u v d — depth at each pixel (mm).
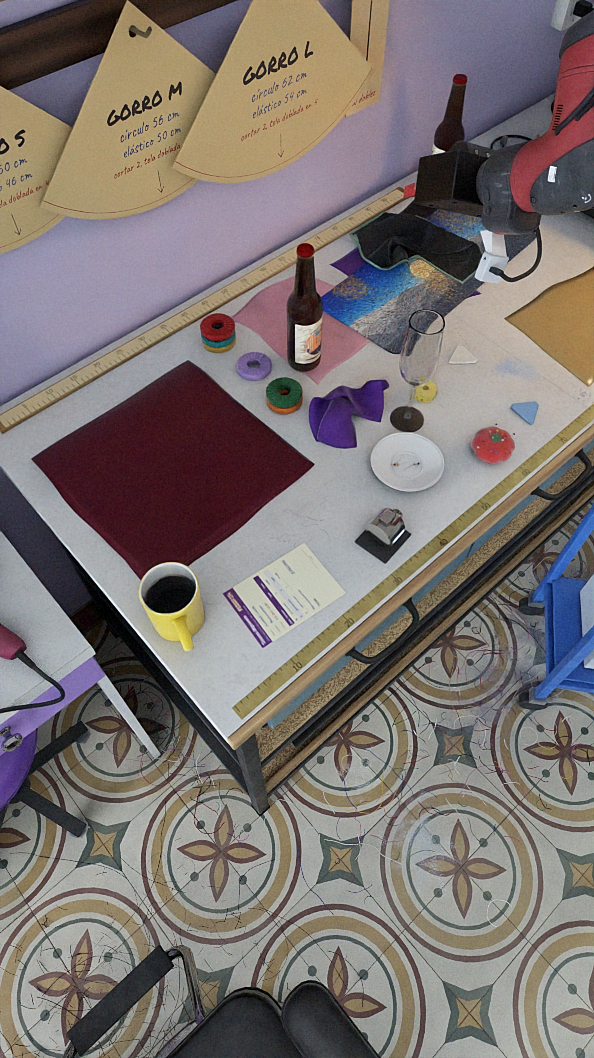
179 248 1270
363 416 1184
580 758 1755
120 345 1279
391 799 1704
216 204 1262
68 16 877
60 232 1086
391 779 1728
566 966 1524
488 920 1568
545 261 1403
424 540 1064
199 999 1232
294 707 1071
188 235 1265
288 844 1651
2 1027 1467
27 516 1467
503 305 1336
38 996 1495
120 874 1617
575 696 1838
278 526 1077
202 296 1348
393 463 1133
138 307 1296
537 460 1143
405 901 1589
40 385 1228
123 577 1031
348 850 1645
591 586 1672
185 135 1062
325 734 1597
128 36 908
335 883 1608
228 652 970
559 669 1580
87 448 1140
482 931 1559
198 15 990
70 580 1731
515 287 1363
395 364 1255
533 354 1269
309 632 986
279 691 941
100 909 1580
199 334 1294
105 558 1047
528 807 1694
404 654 1729
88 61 946
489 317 1319
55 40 885
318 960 1529
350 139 1386
